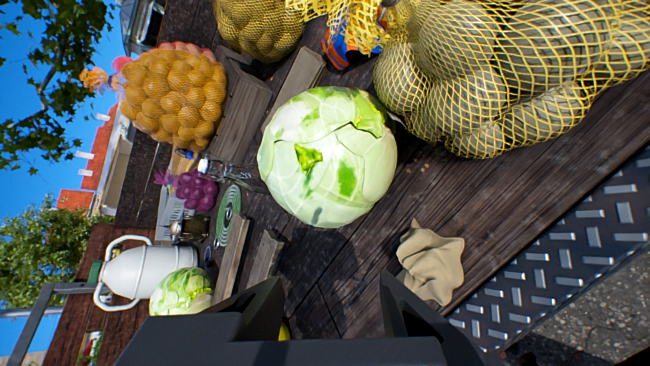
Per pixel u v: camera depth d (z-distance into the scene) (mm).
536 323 228
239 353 66
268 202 678
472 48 177
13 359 1010
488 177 269
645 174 189
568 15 153
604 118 211
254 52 757
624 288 695
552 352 776
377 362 61
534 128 214
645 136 192
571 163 221
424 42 198
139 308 1401
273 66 868
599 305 723
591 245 202
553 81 174
